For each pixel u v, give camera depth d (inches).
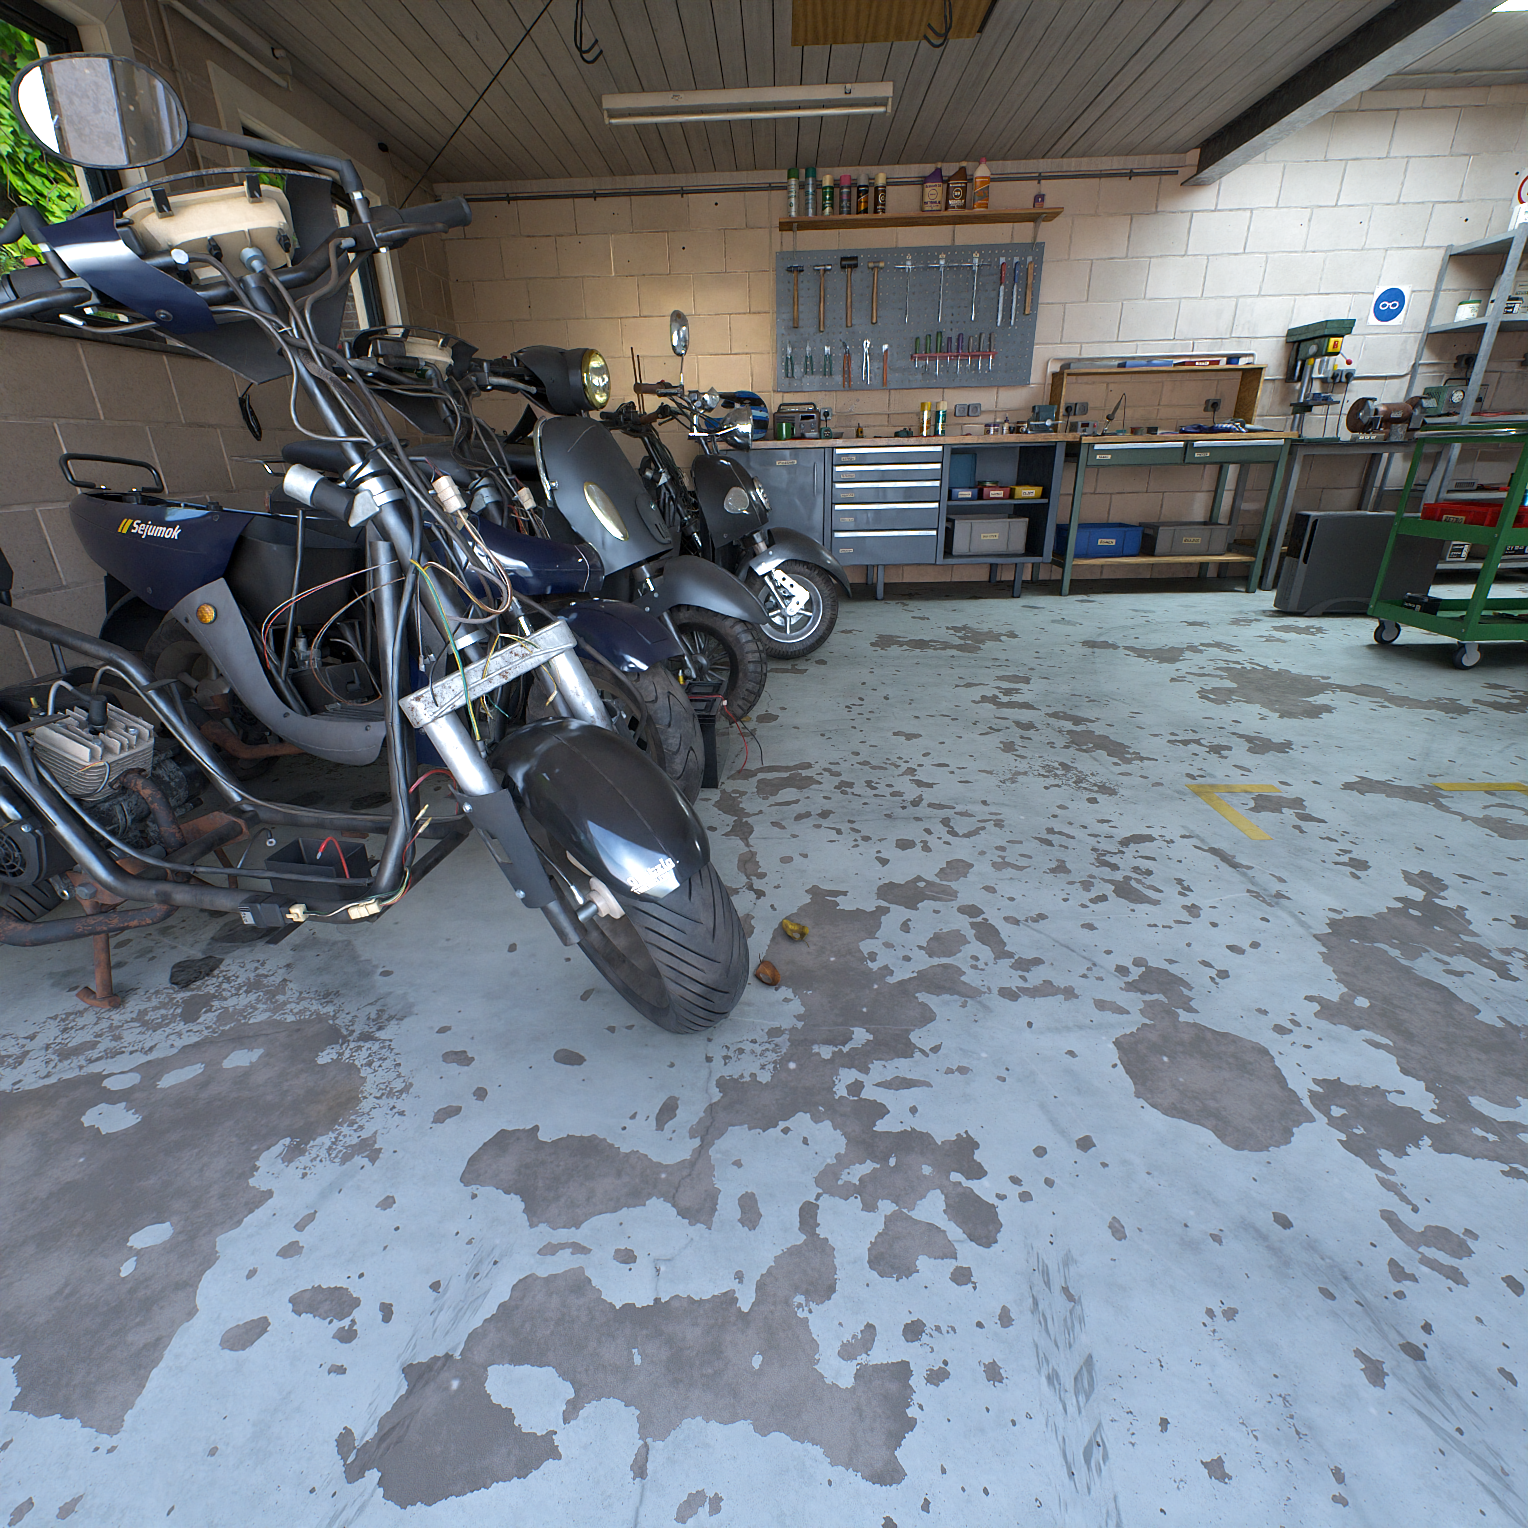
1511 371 174.40
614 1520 25.04
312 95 124.00
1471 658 111.38
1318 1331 29.84
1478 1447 26.31
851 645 135.45
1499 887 58.63
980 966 51.21
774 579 120.04
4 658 74.16
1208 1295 31.19
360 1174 37.40
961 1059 43.49
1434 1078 41.41
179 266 33.01
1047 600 170.03
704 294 173.69
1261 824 69.10
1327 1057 42.99
